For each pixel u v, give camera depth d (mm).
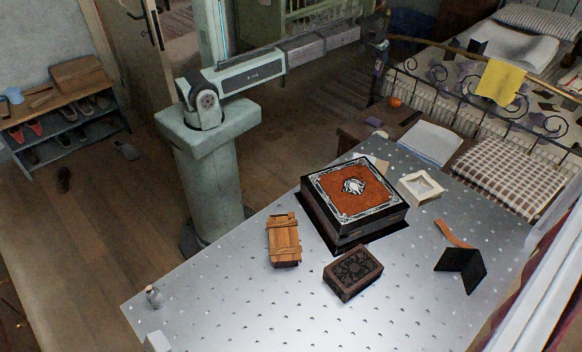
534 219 1454
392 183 1359
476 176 1475
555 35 2580
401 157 1463
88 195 2257
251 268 1099
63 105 2379
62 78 2195
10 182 2329
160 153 2544
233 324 976
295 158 2521
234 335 955
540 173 1482
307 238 1179
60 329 1660
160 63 1895
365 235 1152
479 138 1931
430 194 1268
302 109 2938
